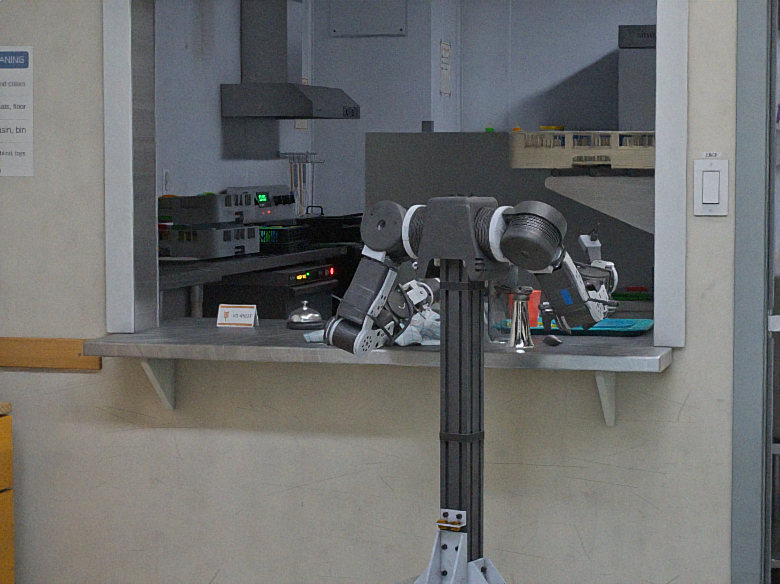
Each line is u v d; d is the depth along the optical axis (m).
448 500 3.639
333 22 10.018
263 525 4.303
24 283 4.423
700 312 4.006
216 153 8.782
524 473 4.132
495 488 4.152
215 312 7.833
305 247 8.285
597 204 5.594
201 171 8.604
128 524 4.393
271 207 9.242
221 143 8.841
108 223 4.341
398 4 9.917
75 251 4.383
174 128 8.287
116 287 4.346
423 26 9.892
